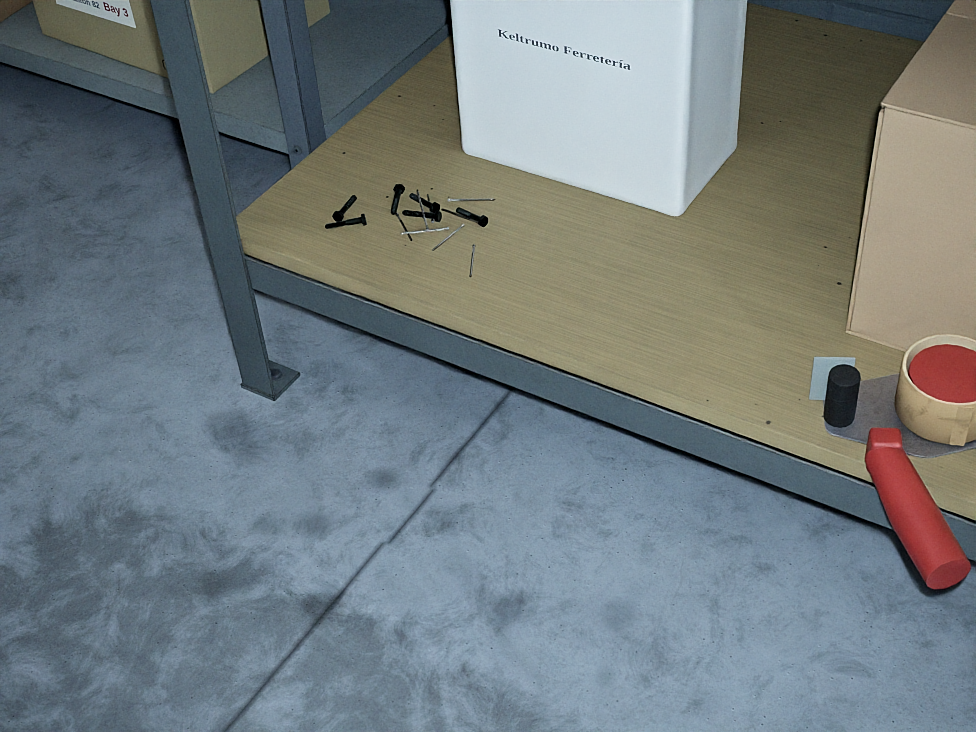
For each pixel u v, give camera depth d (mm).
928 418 1145
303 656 1313
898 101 1108
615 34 1318
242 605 1362
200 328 1674
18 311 1719
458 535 1411
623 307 1318
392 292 1355
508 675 1283
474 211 1444
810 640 1291
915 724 1220
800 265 1348
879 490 1105
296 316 1680
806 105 1553
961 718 1222
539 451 1490
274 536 1425
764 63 1623
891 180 1147
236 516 1448
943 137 1097
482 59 1426
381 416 1544
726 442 1220
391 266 1385
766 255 1362
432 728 1247
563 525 1412
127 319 1695
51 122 2038
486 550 1394
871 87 1572
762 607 1322
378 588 1367
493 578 1367
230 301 1498
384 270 1381
